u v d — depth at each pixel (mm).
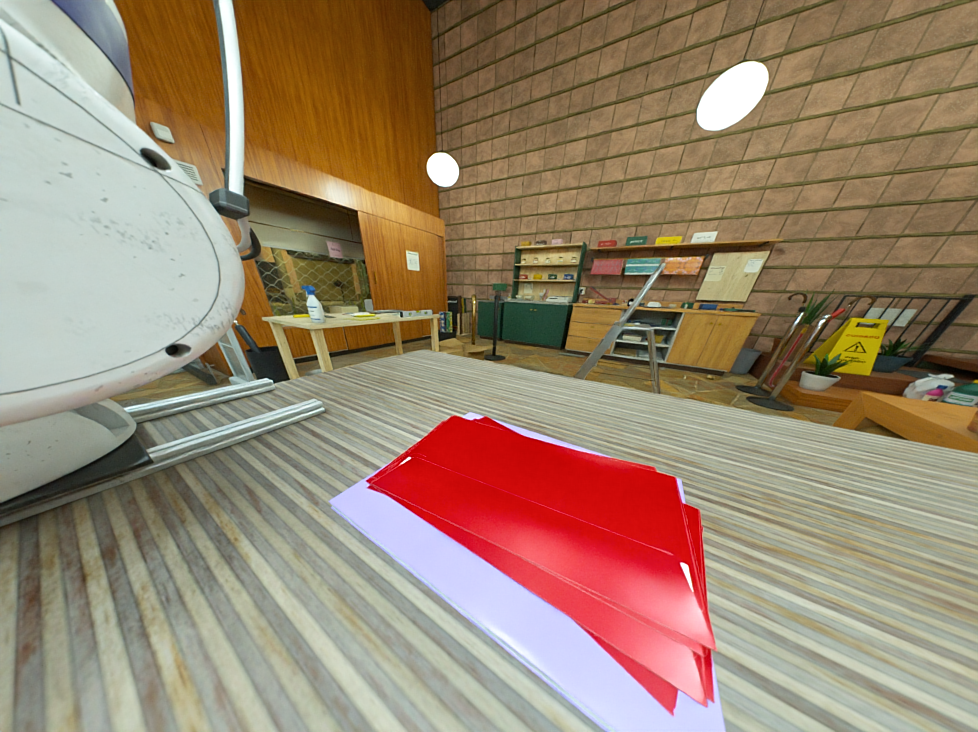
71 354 79
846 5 1908
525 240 3709
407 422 298
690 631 111
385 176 3301
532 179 3370
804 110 2162
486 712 94
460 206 4004
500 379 459
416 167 3649
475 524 159
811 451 271
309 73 2418
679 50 2370
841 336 2079
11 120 66
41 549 145
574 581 129
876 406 912
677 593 124
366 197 2673
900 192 2085
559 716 94
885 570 151
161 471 207
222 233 111
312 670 103
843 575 147
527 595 125
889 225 2169
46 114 70
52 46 79
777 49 2117
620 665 103
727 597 134
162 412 288
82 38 86
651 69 2499
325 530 163
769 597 135
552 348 3723
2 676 99
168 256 96
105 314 84
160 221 93
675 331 2734
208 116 1987
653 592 124
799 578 145
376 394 374
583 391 417
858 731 93
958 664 112
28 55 67
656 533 153
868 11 1876
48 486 164
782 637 119
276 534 159
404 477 195
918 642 119
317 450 241
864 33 1913
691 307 2880
